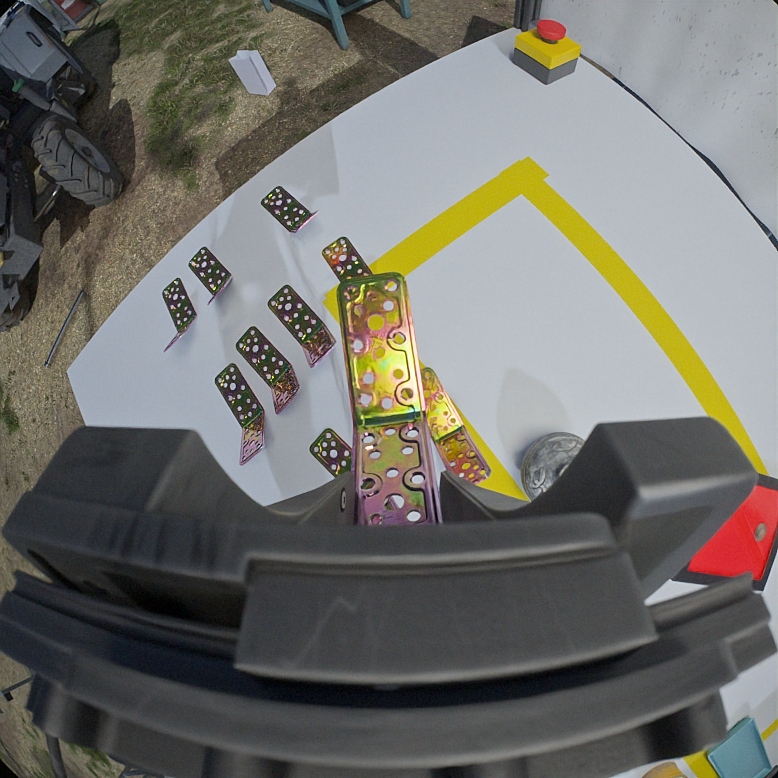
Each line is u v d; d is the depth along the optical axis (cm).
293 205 43.2
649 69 33.7
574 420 36.6
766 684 27.5
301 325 41.3
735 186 35.4
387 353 18.4
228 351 42.5
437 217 40.7
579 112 39.9
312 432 40.1
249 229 43.9
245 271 43.3
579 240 38.3
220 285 43.4
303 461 39.9
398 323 18.4
